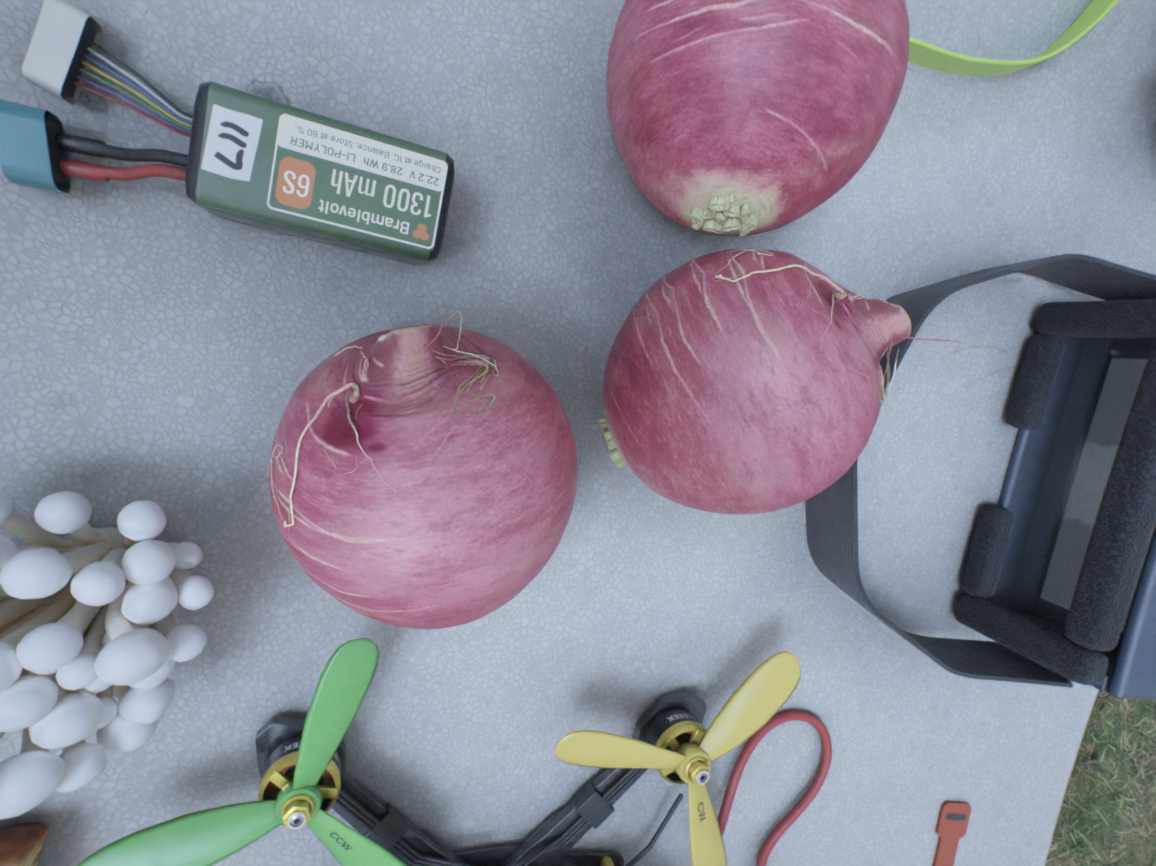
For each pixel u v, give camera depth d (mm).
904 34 221
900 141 328
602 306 298
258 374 263
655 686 336
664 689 338
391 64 260
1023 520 379
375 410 198
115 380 250
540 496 210
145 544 209
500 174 277
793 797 371
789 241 319
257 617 277
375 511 192
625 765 300
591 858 336
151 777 275
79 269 242
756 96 209
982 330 359
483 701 311
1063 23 342
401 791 306
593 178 288
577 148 285
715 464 233
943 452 364
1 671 195
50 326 242
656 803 346
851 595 329
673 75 215
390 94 261
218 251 253
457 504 195
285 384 266
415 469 192
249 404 264
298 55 251
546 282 289
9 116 217
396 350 199
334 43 254
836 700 369
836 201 323
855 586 314
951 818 403
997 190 348
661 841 351
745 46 205
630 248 298
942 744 396
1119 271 318
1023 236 357
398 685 298
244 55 246
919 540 369
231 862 290
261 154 218
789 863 377
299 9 249
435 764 309
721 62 207
